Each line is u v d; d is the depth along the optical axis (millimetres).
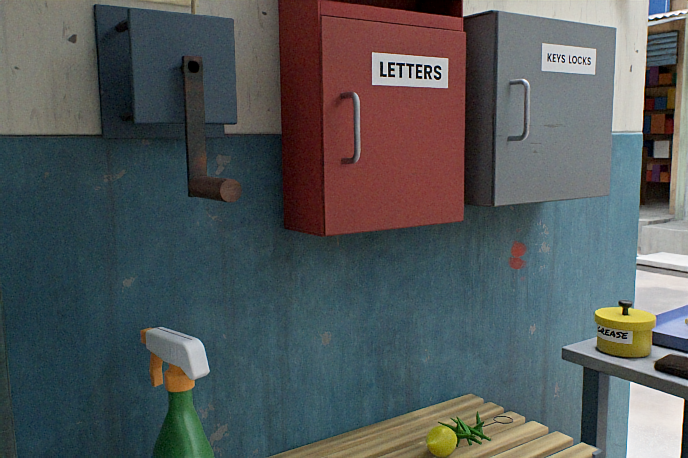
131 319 788
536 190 988
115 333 779
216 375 860
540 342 1233
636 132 1339
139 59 680
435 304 1069
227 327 861
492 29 913
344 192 814
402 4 960
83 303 754
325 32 774
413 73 855
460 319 1105
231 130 836
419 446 932
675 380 906
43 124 712
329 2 781
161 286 805
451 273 1082
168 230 802
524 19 933
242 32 830
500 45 912
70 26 717
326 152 793
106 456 789
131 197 772
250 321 880
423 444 938
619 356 1004
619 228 1337
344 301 964
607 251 1322
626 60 1292
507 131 938
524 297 1193
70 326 749
